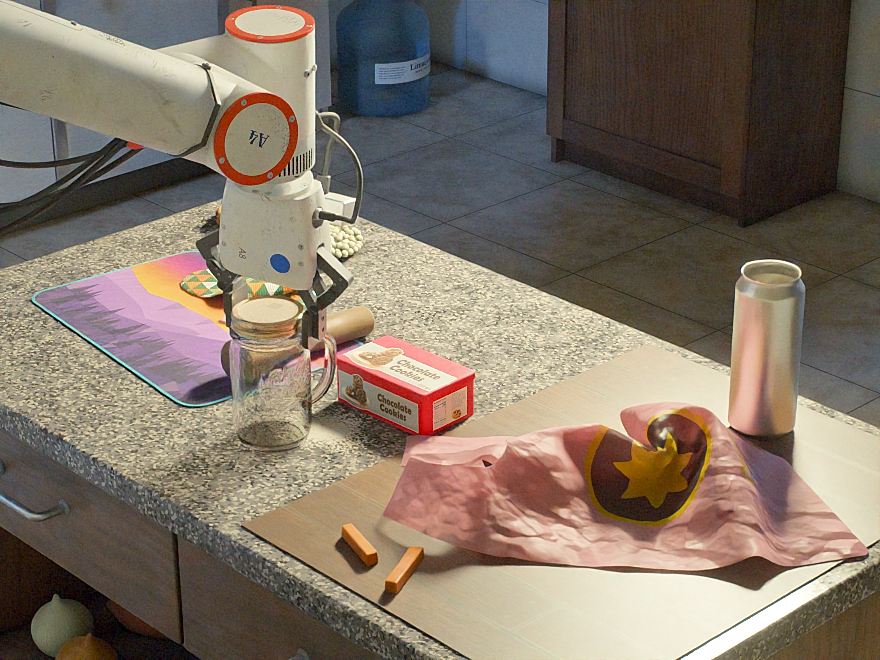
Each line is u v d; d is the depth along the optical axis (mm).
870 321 4278
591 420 2105
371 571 1847
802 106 4746
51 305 2365
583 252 4612
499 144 5240
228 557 1913
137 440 2075
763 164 4711
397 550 1879
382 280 2428
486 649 1736
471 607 1794
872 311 4323
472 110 5474
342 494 1972
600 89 4916
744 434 2071
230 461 2035
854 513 1936
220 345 2268
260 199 1928
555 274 4503
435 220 4785
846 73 4827
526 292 2396
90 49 1641
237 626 1988
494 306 2361
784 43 4627
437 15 5790
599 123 4952
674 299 4382
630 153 4895
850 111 4851
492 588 1821
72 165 4705
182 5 4781
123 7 4670
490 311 2349
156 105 1681
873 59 4760
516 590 1818
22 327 2316
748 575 1839
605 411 2123
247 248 1977
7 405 2146
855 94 4826
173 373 2206
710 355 4138
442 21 5783
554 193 4934
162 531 2038
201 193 4945
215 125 1719
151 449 2058
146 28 4731
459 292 2397
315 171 5074
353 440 2073
